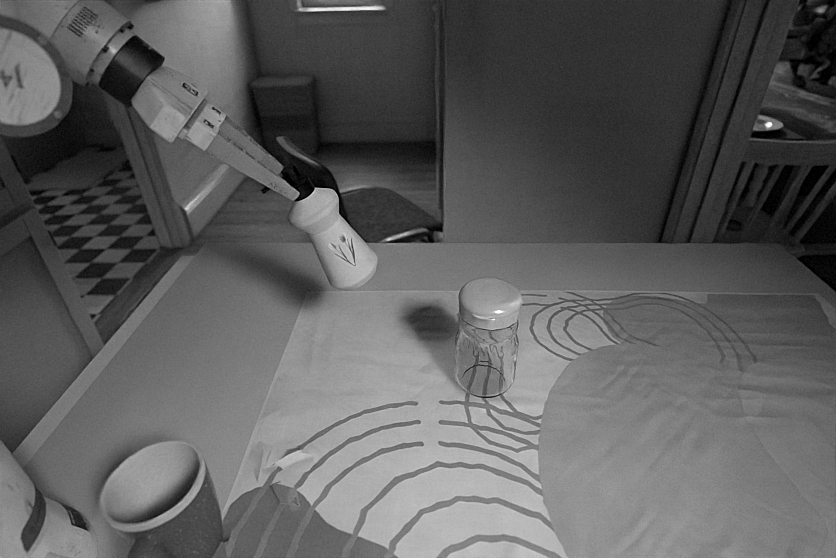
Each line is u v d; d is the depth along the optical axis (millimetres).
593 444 602
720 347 744
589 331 782
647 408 648
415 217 1970
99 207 3246
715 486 552
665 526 514
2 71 331
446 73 1355
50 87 358
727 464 575
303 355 748
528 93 1380
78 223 3051
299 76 3916
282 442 613
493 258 977
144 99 461
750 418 631
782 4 1204
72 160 4013
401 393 679
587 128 1431
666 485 554
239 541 509
